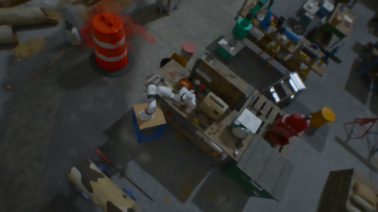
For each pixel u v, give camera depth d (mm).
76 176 2198
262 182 2781
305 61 4206
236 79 3934
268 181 2813
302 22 6030
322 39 5847
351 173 3627
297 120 2985
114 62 3404
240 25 3959
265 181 2800
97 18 3023
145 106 2804
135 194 2913
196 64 2838
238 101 2861
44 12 3778
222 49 4480
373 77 5564
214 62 3975
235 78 3938
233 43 4416
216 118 2666
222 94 2976
